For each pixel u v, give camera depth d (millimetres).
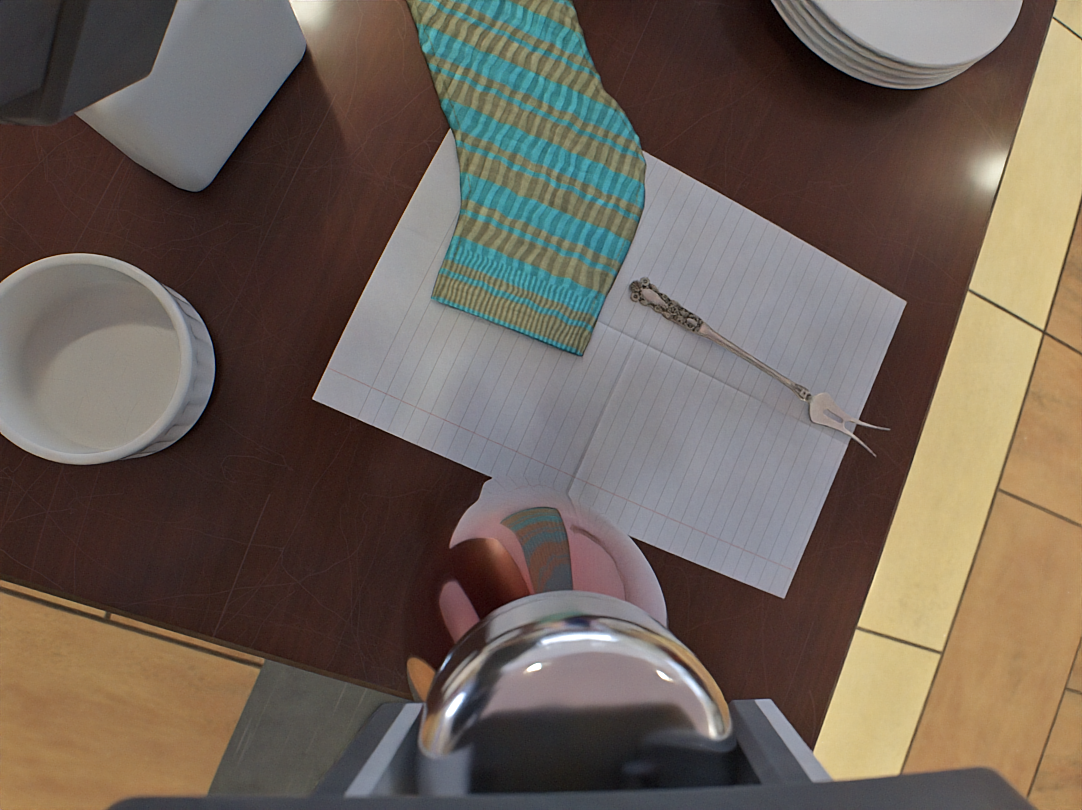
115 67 112
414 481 333
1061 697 1510
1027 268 1425
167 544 293
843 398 412
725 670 394
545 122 341
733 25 378
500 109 333
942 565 1381
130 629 906
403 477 331
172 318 259
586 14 350
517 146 337
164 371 283
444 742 104
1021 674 1464
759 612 400
